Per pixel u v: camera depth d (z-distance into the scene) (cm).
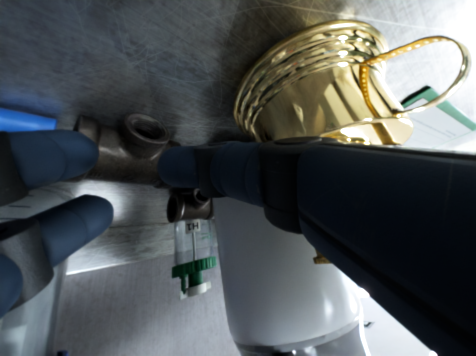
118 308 36.6
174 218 28.2
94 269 35.8
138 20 9.6
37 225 5.2
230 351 44.8
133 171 14.0
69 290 34.0
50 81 11.4
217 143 7.1
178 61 11.7
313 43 9.1
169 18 9.8
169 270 44.0
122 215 34.8
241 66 12.8
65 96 12.4
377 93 8.6
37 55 10.2
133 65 11.4
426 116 24.3
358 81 8.7
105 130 13.1
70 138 6.1
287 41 9.2
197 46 11.1
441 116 25.1
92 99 12.9
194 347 41.0
